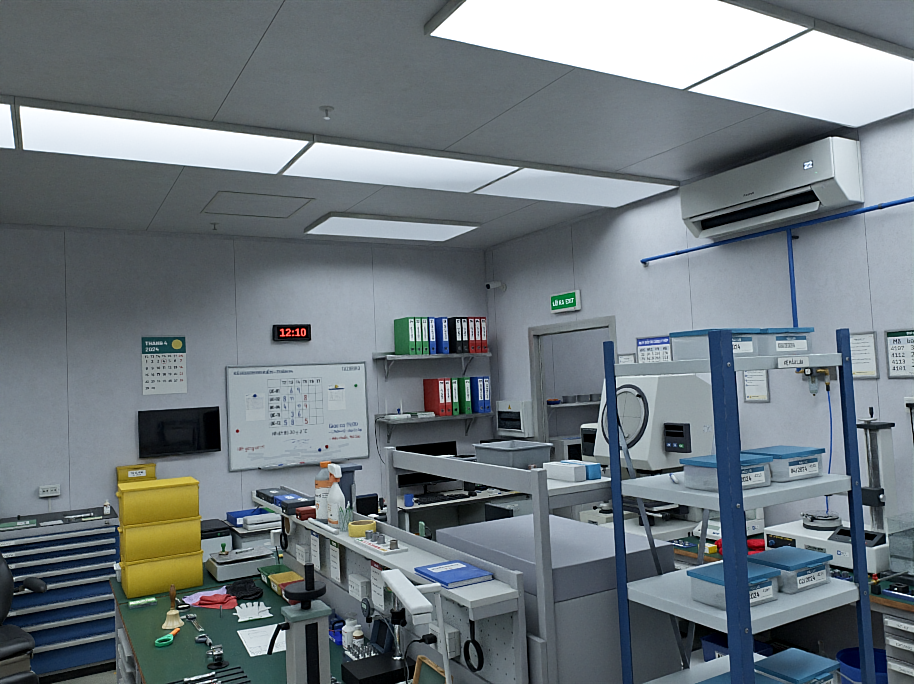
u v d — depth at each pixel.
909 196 3.444
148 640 2.723
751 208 4.056
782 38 2.574
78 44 2.442
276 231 5.541
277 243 5.800
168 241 5.395
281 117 3.194
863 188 3.630
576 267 5.602
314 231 5.445
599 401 7.028
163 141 3.329
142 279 5.289
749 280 4.232
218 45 2.496
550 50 2.581
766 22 2.447
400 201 4.795
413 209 5.038
